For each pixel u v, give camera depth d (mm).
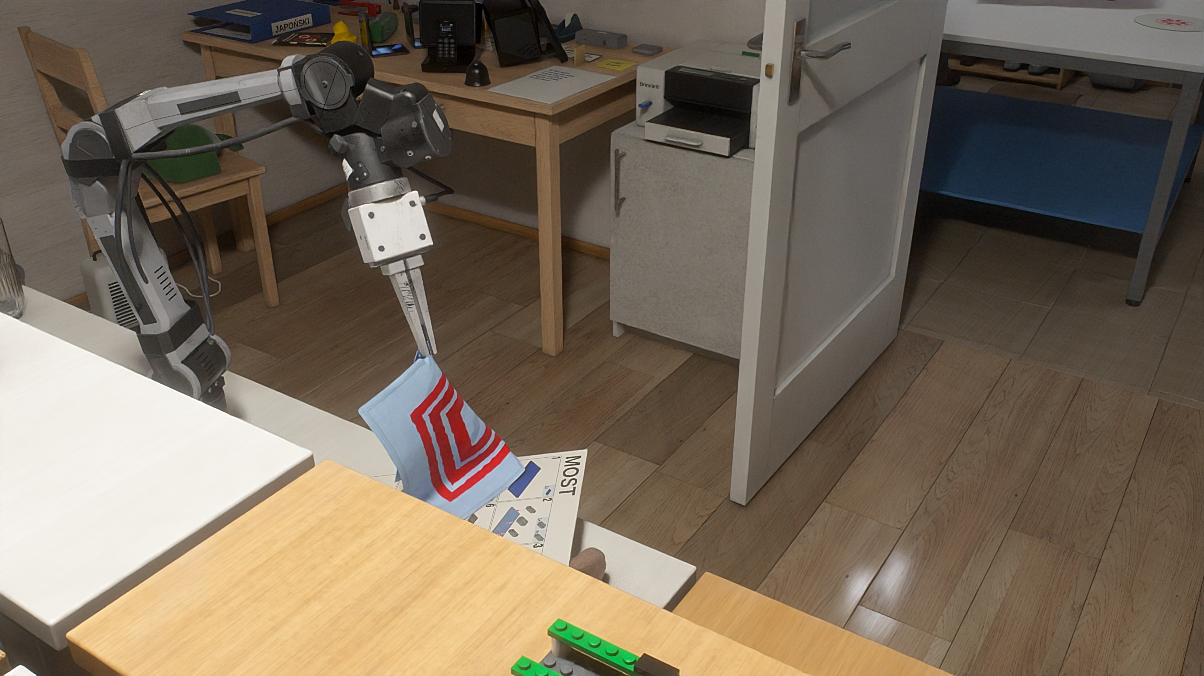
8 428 618
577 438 2676
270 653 465
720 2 2998
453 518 546
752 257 2144
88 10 3075
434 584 503
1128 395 2847
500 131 2802
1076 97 5168
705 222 2771
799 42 1970
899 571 2247
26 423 622
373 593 498
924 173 3646
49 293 3206
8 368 677
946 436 2681
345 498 560
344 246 3691
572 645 420
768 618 1096
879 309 2892
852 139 2398
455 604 492
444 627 479
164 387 657
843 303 2663
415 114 1036
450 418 1168
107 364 681
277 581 505
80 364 681
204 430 616
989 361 3003
